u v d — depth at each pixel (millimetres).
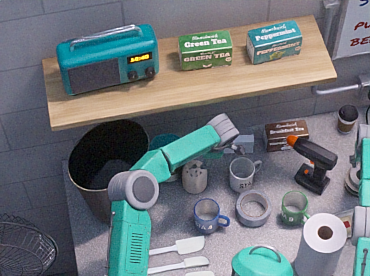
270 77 2174
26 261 2281
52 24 2113
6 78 2260
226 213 2552
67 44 2048
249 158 2660
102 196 2307
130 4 2111
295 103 2673
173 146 2091
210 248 2487
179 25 2223
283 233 2511
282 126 2634
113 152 2509
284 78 2172
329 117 2744
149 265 2459
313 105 2706
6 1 2005
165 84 2167
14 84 2290
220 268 2450
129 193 1970
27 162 2645
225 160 2658
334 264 2331
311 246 2234
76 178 2394
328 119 2739
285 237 2503
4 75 2247
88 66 2040
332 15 2319
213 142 2152
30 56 2203
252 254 1722
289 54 2200
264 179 2617
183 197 2586
